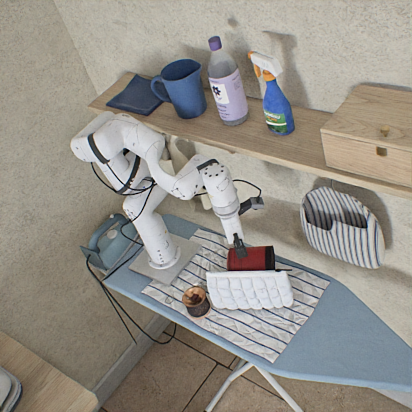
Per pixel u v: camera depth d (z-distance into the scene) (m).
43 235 2.333
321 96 1.613
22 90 2.097
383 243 1.768
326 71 1.544
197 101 1.753
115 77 2.185
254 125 1.679
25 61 2.077
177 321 1.975
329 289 1.896
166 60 1.927
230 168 2.121
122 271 2.196
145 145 1.663
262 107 1.731
